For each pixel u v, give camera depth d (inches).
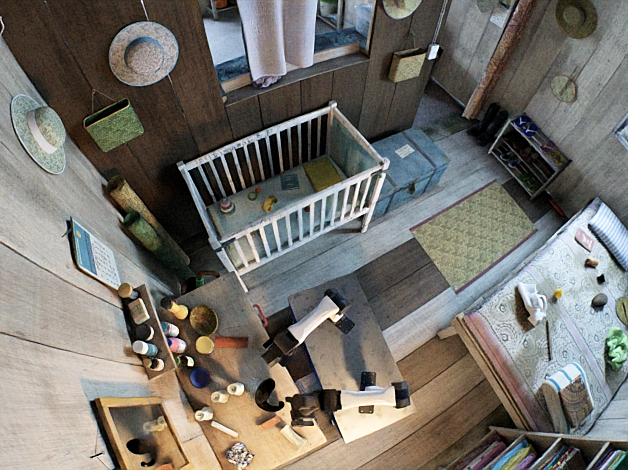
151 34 43.34
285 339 40.22
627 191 74.40
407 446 72.70
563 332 64.87
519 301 69.22
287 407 49.94
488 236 100.87
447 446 71.89
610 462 27.83
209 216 87.92
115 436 23.65
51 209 34.49
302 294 61.65
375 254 98.49
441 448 71.77
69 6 31.74
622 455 27.03
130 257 59.54
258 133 75.75
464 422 74.66
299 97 74.39
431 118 126.78
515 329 66.10
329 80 74.17
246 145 79.60
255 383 51.81
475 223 103.19
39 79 37.66
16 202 26.54
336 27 157.45
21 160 29.81
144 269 65.25
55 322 25.99
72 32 35.37
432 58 81.63
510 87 102.76
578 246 75.77
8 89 29.39
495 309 68.68
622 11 47.25
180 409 45.06
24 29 29.71
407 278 94.78
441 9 67.49
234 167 84.18
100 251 44.09
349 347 56.91
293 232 83.14
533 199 108.25
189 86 56.73
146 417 31.96
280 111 75.37
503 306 68.91
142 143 61.74
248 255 80.37
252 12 47.12
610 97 66.85
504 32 84.68
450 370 81.78
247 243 81.45
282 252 82.67
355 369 55.04
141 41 42.19
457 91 129.69
